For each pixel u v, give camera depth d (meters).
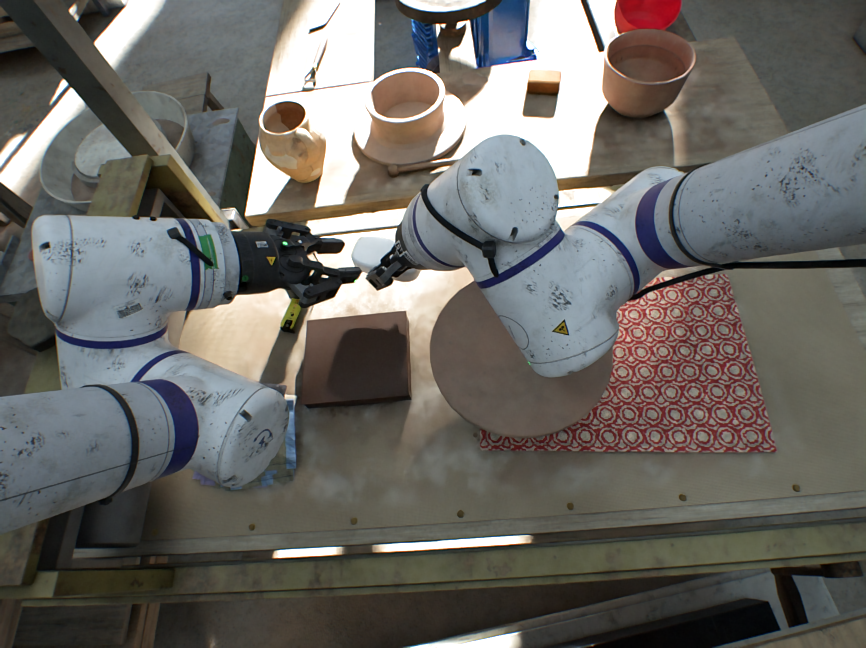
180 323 0.735
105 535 0.560
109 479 0.328
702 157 0.896
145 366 0.450
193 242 0.473
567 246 0.446
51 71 2.697
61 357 0.453
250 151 1.597
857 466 0.595
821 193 0.282
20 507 0.273
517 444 0.651
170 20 2.791
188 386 0.419
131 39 2.747
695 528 1.109
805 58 2.074
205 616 1.336
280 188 0.979
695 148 0.908
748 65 0.995
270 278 0.547
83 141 1.383
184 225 0.480
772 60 2.089
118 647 1.055
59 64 0.686
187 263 0.466
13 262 1.315
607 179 0.915
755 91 0.959
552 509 0.614
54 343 0.533
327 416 0.704
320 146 0.892
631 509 0.603
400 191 0.939
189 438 0.394
